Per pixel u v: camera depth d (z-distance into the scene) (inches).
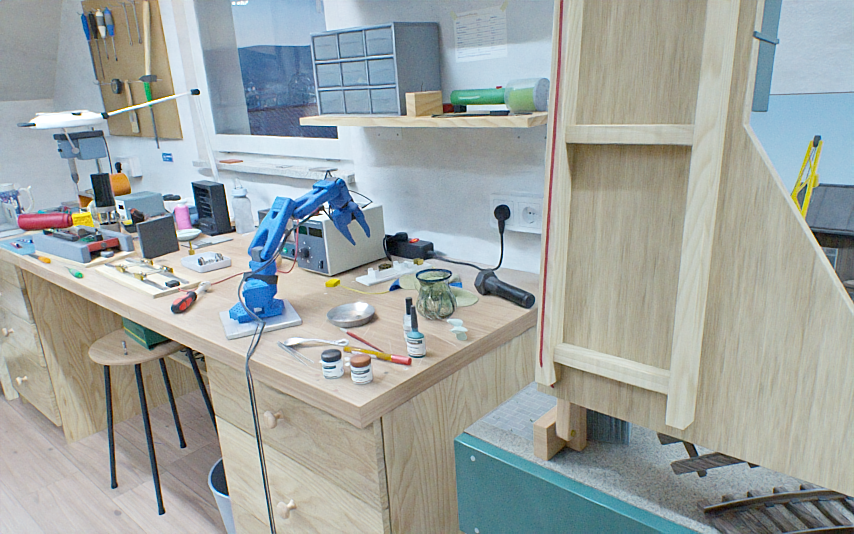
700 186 19.37
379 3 63.35
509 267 60.93
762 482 25.49
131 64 101.01
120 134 110.61
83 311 94.01
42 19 114.01
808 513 23.25
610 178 22.26
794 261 18.84
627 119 21.53
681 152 20.51
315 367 42.54
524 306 50.11
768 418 20.05
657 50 20.52
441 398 44.23
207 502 79.97
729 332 20.42
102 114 75.82
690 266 19.96
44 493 84.15
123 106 106.91
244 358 45.23
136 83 101.58
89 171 126.04
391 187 69.16
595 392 24.07
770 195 18.99
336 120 60.30
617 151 21.94
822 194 38.73
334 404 38.86
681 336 20.52
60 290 91.24
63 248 72.75
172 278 62.71
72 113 71.06
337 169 76.09
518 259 59.94
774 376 19.73
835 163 40.79
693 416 21.52
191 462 88.68
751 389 20.25
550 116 22.40
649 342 22.28
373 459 40.49
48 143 129.47
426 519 45.05
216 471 70.41
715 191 19.69
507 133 57.07
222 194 81.14
